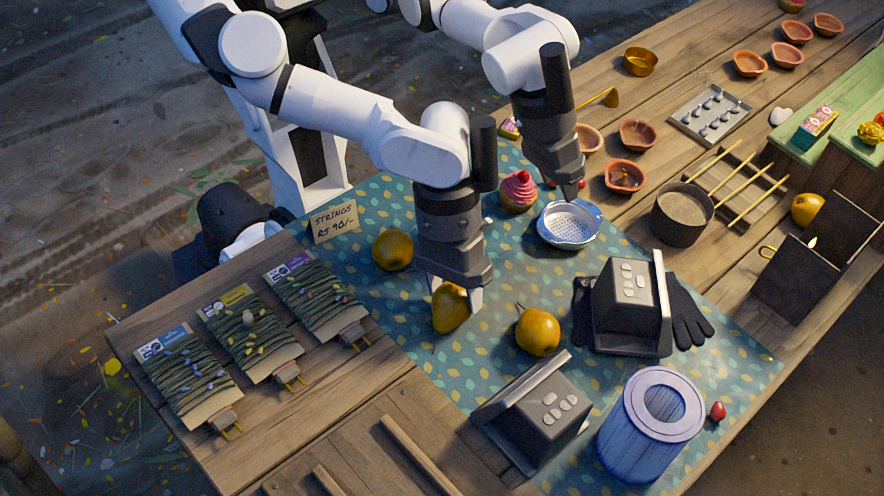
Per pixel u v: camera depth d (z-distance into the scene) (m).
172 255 1.954
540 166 1.148
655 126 1.482
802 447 1.985
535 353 1.083
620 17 3.191
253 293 1.111
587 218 1.286
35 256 2.107
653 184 1.377
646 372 0.961
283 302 1.131
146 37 2.778
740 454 1.955
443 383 1.074
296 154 1.377
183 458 1.790
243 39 0.869
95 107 2.515
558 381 0.985
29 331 1.958
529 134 1.081
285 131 1.293
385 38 2.915
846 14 1.859
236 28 0.867
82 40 2.732
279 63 0.881
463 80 2.802
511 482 0.991
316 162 1.420
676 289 1.216
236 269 1.159
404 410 1.022
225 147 2.459
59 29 2.761
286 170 1.316
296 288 1.119
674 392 0.956
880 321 2.291
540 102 1.032
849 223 1.206
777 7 1.833
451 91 2.754
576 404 0.966
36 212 2.206
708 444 1.055
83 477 1.728
